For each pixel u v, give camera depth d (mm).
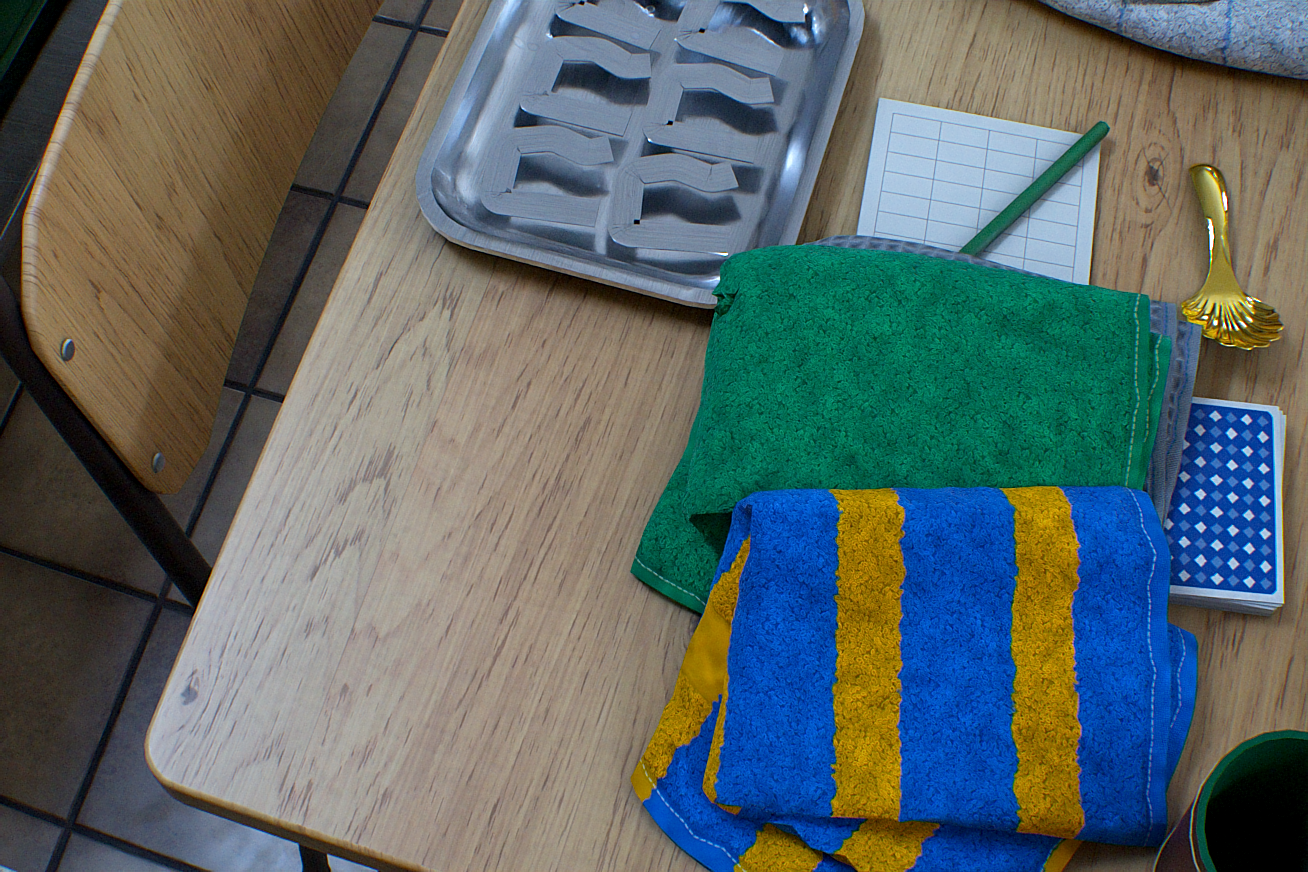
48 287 805
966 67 915
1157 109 906
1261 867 738
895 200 875
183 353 934
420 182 863
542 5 928
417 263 866
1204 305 855
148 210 892
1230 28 895
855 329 781
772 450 772
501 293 859
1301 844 721
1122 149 895
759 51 904
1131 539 750
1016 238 866
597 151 878
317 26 1029
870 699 741
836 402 775
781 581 735
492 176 872
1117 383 776
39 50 1597
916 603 742
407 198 881
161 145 899
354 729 770
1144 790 739
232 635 788
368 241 871
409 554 804
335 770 763
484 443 826
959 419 770
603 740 769
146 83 879
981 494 751
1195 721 771
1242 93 911
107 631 1577
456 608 793
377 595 796
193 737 768
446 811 756
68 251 822
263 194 1006
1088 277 858
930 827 737
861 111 903
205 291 954
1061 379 775
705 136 882
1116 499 762
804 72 911
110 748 1532
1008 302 785
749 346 780
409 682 779
